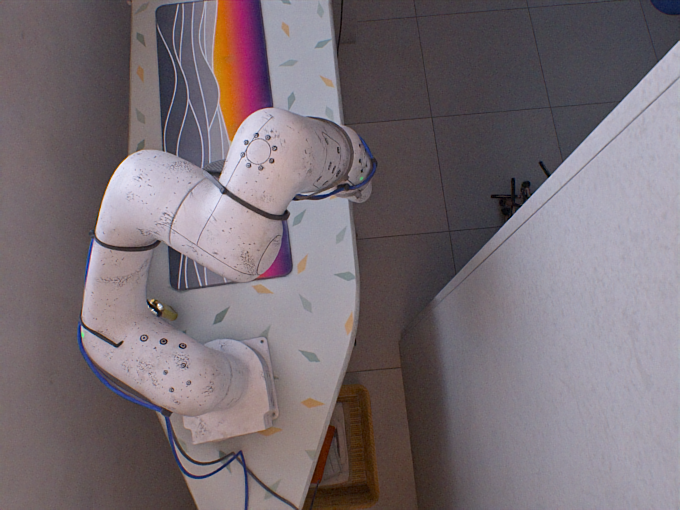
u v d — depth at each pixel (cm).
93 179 101.2
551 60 198.4
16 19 79.6
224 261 45.5
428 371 115.8
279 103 95.2
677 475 30.7
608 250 36.1
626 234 33.8
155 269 87.0
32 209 79.4
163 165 47.0
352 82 196.6
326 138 50.5
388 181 185.5
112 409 100.6
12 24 78.4
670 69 28.3
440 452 109.6
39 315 78.7
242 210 44.1
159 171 46.5
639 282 32.8
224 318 84.6
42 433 76.8
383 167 187.0
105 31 113.4
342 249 87.6
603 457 39.4
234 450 79.2
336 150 53.5
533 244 49.4
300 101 95.3
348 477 151.0
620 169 33.8
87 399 91.2
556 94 194.4
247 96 95.4
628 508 36.5
